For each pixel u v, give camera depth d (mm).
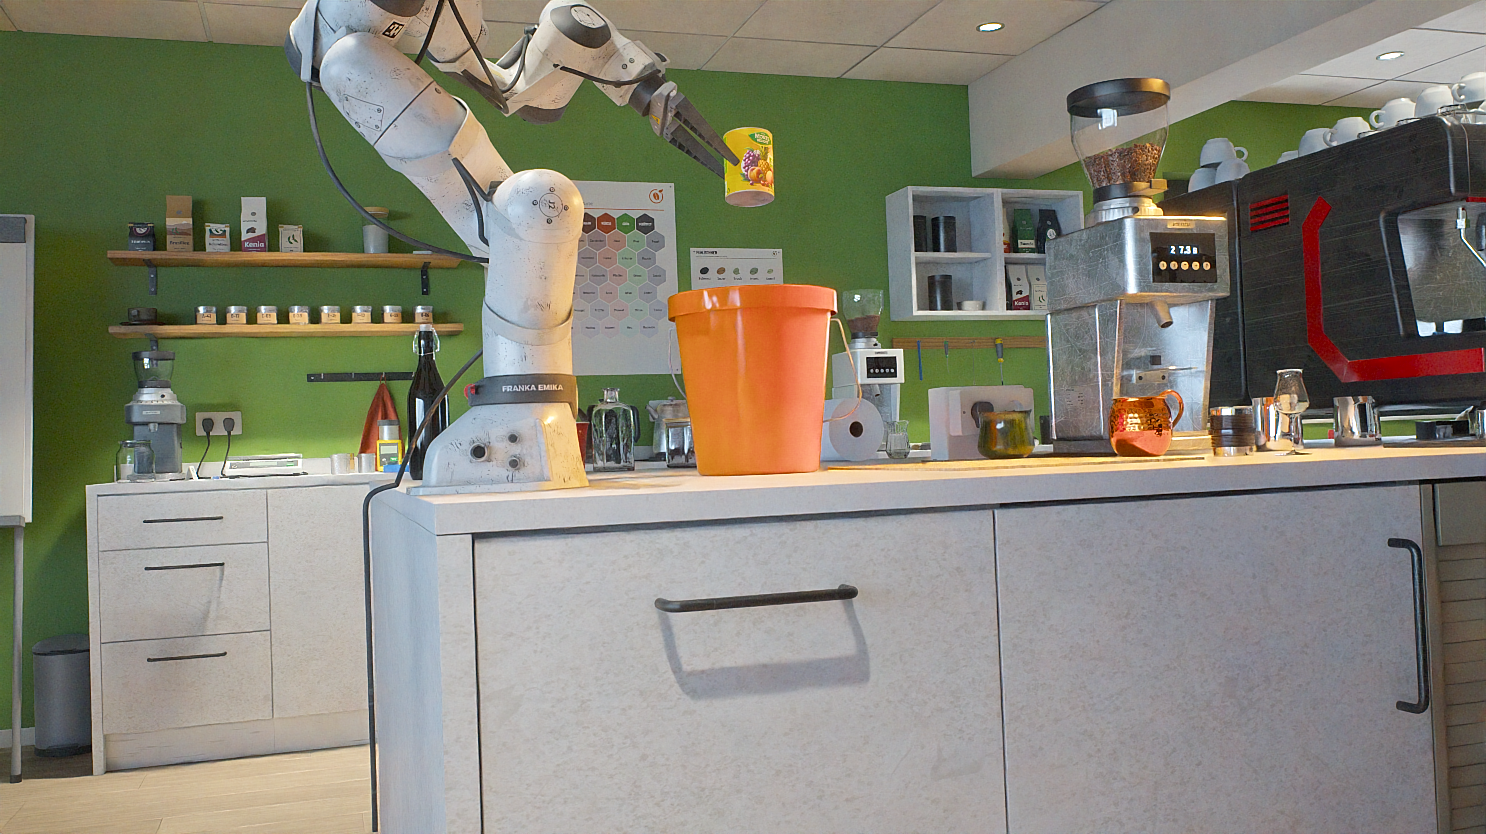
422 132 1498
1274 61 3999
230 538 4068
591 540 1260
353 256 4601
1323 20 3641
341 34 1517
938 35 4899
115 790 3733
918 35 4889
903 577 1361
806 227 5360
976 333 5587
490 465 1519
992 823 1383
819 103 5398
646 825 1266
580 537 1256
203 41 4648
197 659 4025
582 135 5080
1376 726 1546
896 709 1353
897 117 5508
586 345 5046
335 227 4778
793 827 1313
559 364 1559
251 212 4588
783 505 1316
